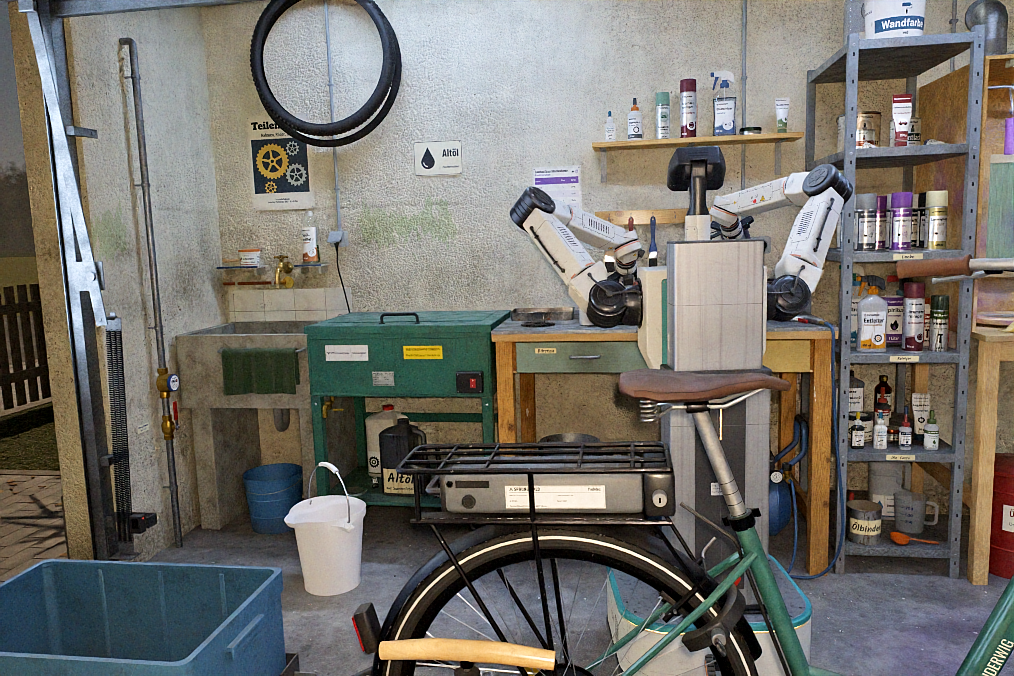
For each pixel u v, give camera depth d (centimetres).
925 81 301.8
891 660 217.5
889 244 260.8
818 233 209.5
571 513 133.0
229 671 148.0
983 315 273.8
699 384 126.6
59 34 262.5
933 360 257.0
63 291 278.9
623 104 321.3
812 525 268.7
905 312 261.1
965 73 260.3
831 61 270.5
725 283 185.5
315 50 339.3
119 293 287.7
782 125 302.6
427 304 346.8
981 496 256.0
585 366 273.2
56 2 260.7
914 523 288.8
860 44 247.5
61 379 284.0
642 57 317.7
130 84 295.5
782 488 278.2
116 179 286.7
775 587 132.7
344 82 339.1
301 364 308.7
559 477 131.3
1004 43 285.0
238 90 347.4
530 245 335.5
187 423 330.3
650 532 314.0
